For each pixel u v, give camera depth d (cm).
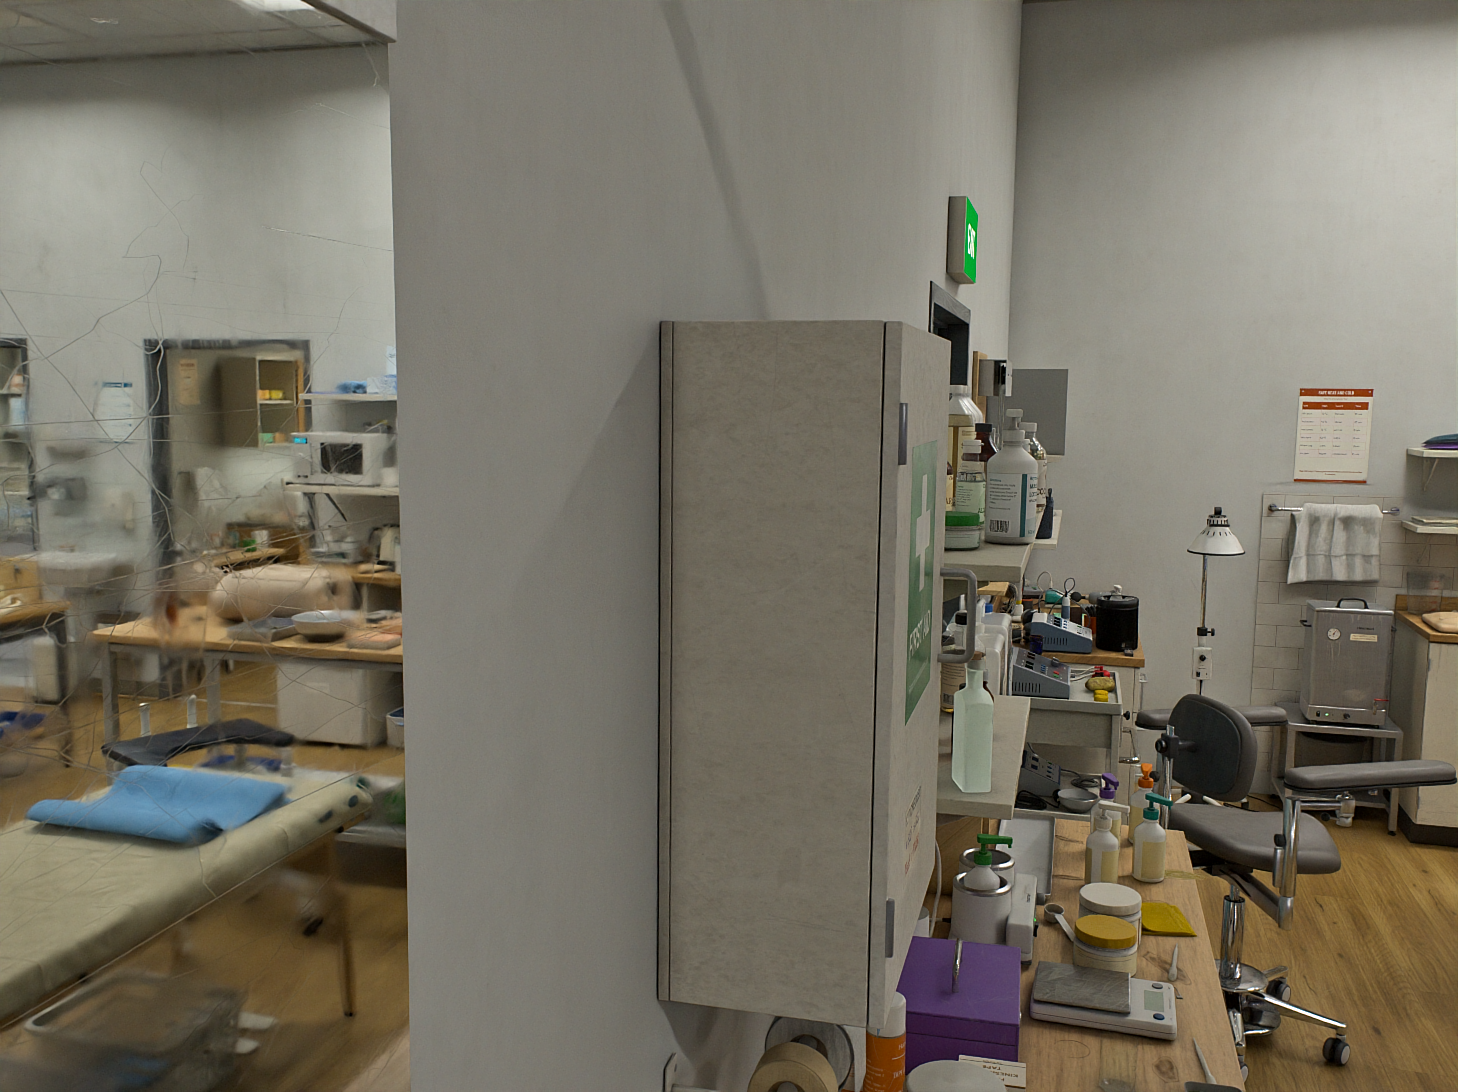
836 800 108.5
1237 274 578.0
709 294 121.9
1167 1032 188.8
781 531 107.0
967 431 253.1
